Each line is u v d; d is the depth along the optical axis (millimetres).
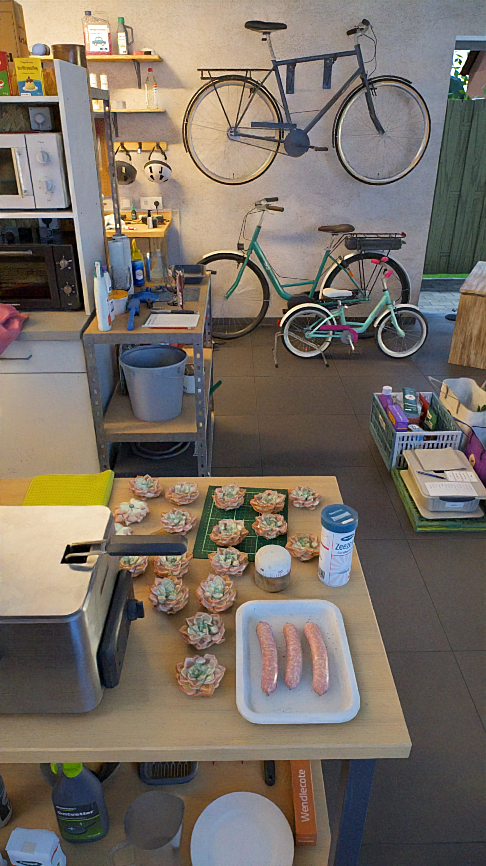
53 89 2376
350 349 4605
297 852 1182
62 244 2310
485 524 2577
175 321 2310
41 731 773
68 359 2320
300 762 1304
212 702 813
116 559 900
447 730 1743
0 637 707
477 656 1983
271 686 811
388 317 4268
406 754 767
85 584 742
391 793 1579
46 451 2520
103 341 2216
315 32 4119
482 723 1763
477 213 6304
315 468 3048
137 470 2572
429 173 4572
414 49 4176
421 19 4090
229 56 4181
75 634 711
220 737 767
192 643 883
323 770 1636
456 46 4427
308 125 4114
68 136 2091
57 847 1089
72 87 2145
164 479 1314
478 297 4056
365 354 4509
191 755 760
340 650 875
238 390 3914
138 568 1018
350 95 4309
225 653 888
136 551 773
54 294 2394
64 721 786
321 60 4201
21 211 2252
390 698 818
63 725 781
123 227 4290
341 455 3165
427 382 4035
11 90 2089
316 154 4497
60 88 2014
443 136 5925
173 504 1229
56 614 697
